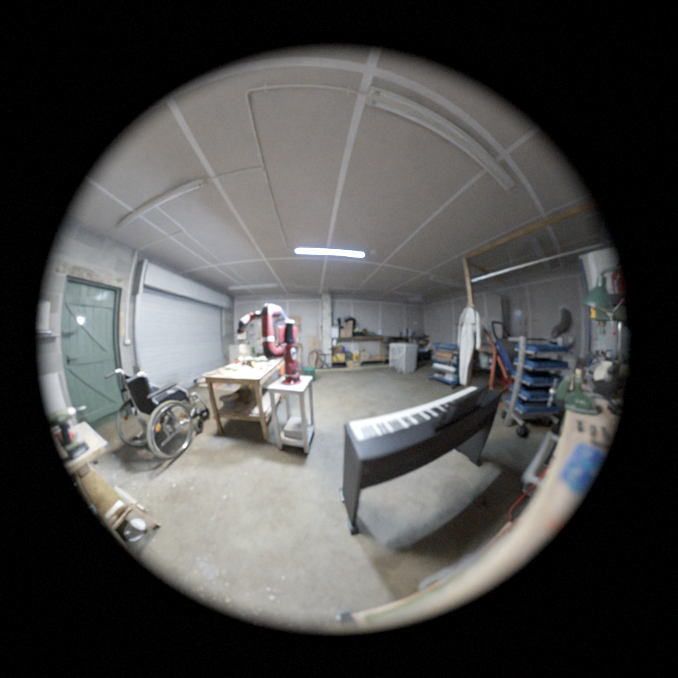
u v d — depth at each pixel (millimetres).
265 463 927
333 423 1626
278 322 4542
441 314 4460
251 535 315
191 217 864
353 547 309
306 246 1921
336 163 662
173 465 564
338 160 634
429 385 2596
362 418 1713
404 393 2375
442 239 1463
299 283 3605
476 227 1022
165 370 1571
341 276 3205
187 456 727
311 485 761
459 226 1119
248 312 4384
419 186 773
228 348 3922
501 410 1165
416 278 3050
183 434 971
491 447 722
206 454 840
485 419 676
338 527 440
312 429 1334
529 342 1571
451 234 1308
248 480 716
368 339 5041
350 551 287
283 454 1069
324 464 981
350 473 516
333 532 407
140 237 687
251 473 790
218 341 3340
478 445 686
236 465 831
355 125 344
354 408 1993
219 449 956
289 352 1203
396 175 717
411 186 796
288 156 567
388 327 5144
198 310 2539
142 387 593
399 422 607
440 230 1297
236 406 1385
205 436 1069
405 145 432
